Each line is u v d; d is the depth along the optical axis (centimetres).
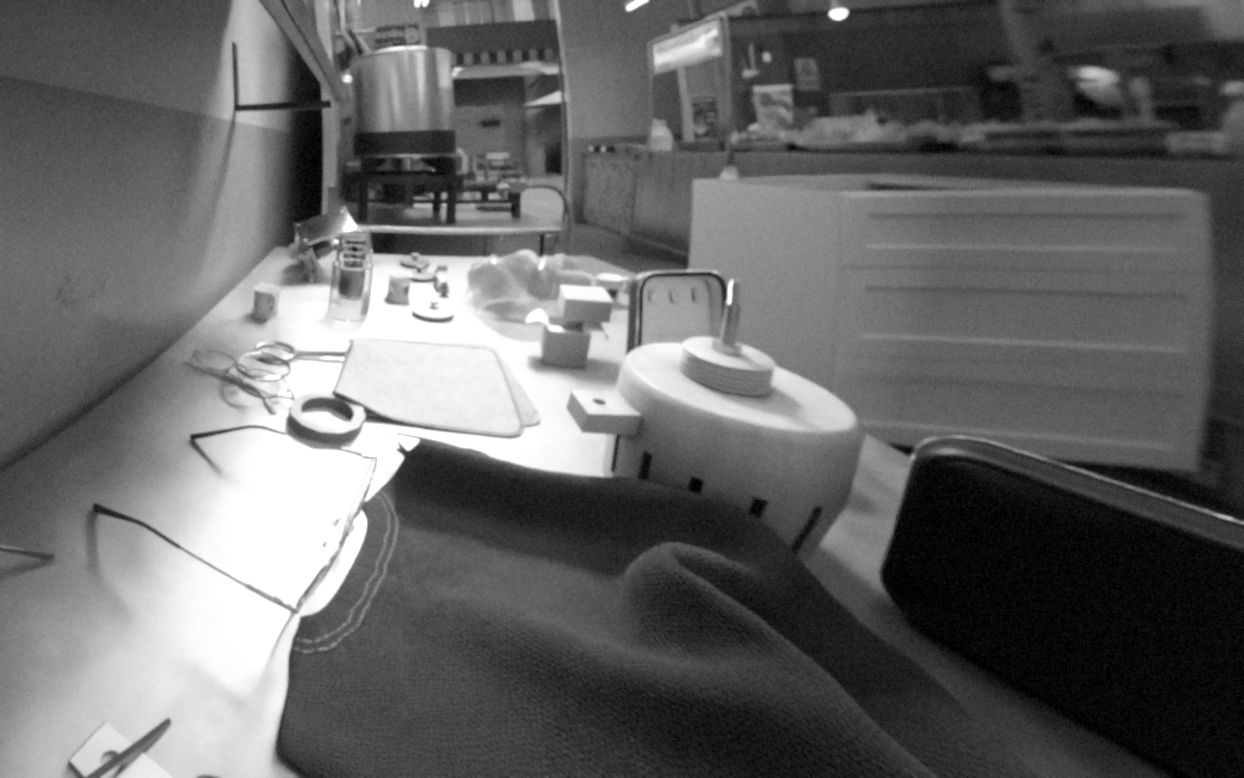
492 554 10.2
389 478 19.5
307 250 68.8
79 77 37.9
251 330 50.0
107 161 40.9
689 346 8.9
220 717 7.0
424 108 86.3
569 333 24.2
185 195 55.7
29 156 32.5
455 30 438.2
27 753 6.0
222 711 7.3
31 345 31.5
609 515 7.7
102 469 25.7
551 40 349.2
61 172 35.4
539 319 27.7
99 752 6.0
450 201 81.1
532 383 23.5
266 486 22.0
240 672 8.9
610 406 11.1
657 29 246.0
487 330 36.5
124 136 43.6
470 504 14.0
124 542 18.4
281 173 111.3
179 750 6.0
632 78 272.0
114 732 6.8
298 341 45.1
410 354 35.8
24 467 25.7
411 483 17.7
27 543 18.3
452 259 67.9
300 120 144.2
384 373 33.4
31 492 23.0
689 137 167.7
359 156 102.1
